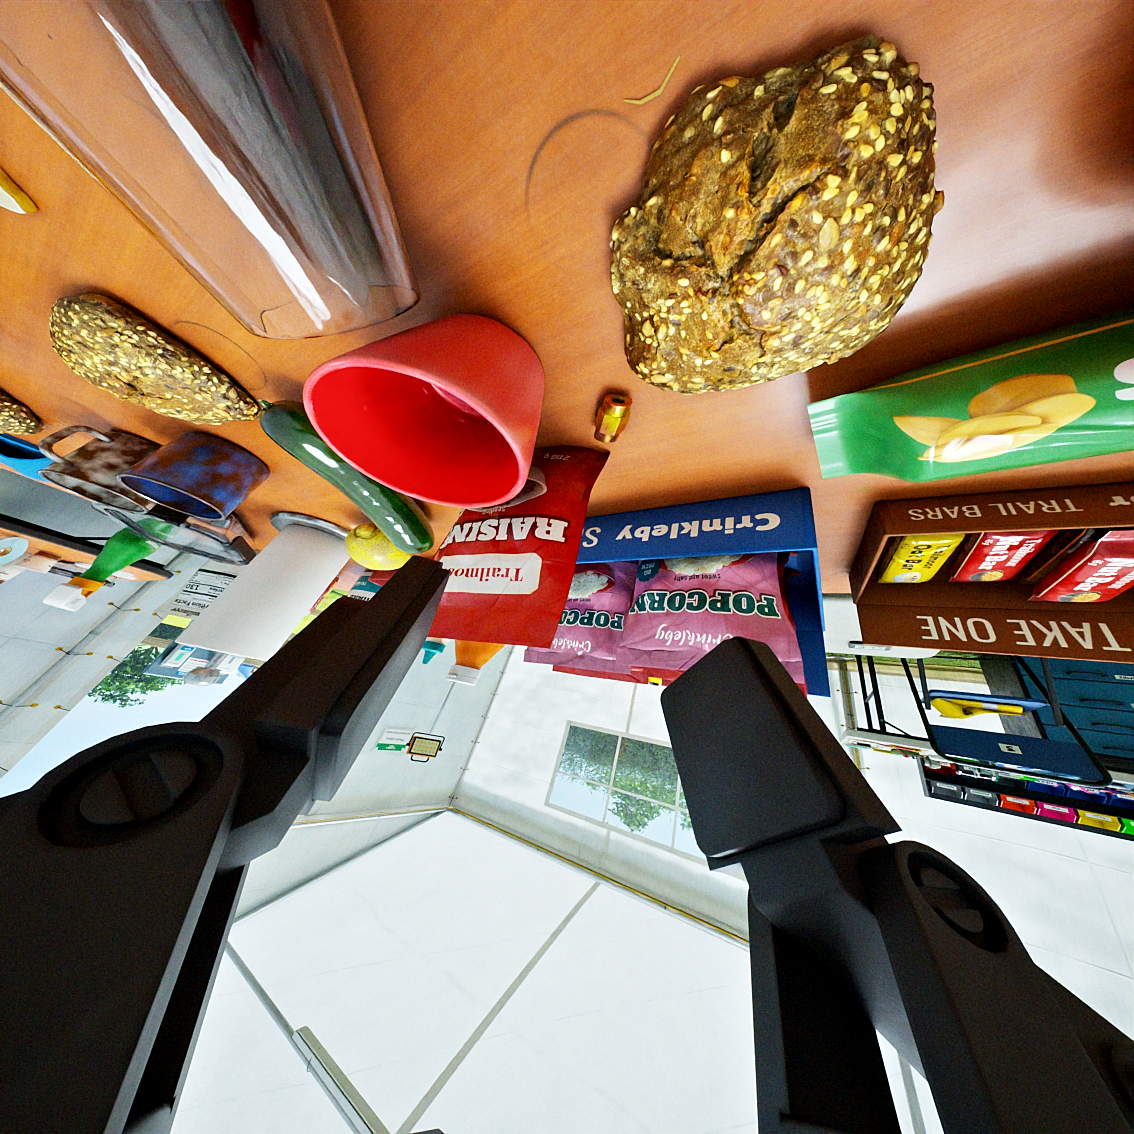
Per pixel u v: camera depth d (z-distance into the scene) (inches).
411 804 120.42
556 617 7.55
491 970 74.66
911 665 99.42
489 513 9.97
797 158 4.14
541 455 10.69
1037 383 5.19
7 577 57.82
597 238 6.05
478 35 4.43
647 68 4.41
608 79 4.54
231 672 121.80
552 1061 60.03
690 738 2.89
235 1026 63.82
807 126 4.02
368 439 8.22
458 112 5.04
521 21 4.28
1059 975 63.87
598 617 14.77
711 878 90.57
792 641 9.34
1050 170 4.52
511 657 163.90
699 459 10.28
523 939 81.94
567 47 4.38
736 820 2.22
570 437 10.48
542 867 105.95
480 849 112.79
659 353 6.65
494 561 9.23
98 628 69.29
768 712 2.34
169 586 77.64
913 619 12.82
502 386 6.42
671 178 4.78
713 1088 57.51
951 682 93.97
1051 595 10.59
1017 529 8.54
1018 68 3.94
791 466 9.84
